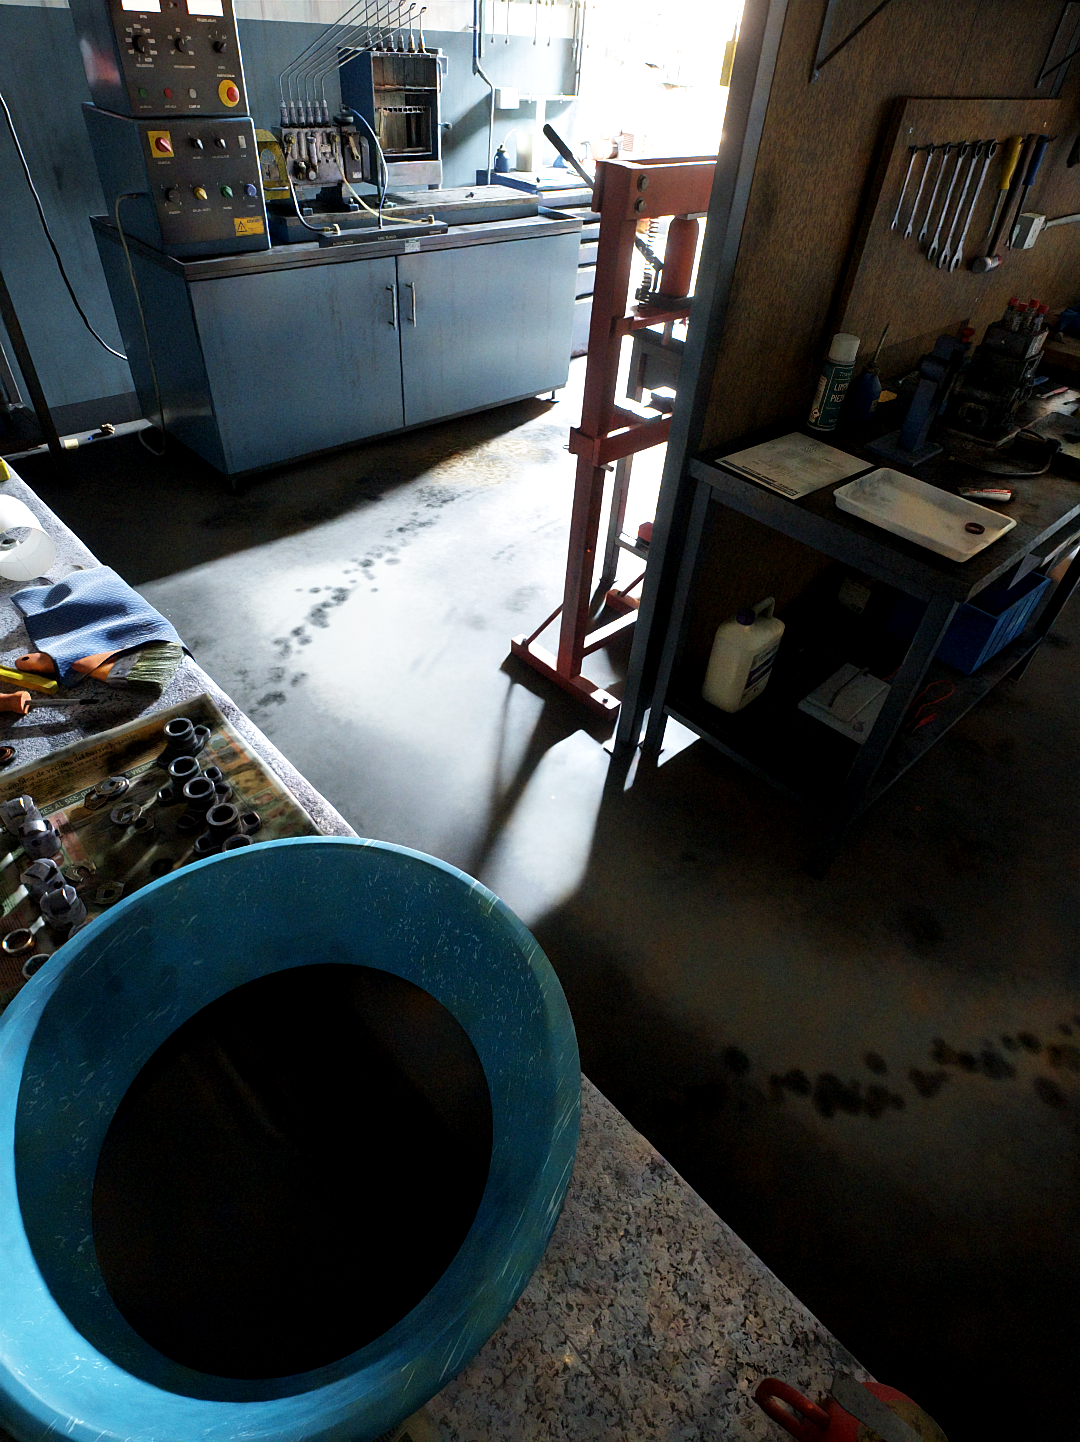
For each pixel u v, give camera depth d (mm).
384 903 640
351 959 663
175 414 3278
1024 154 1939
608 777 2213
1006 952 1879
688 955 1813
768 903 1935
